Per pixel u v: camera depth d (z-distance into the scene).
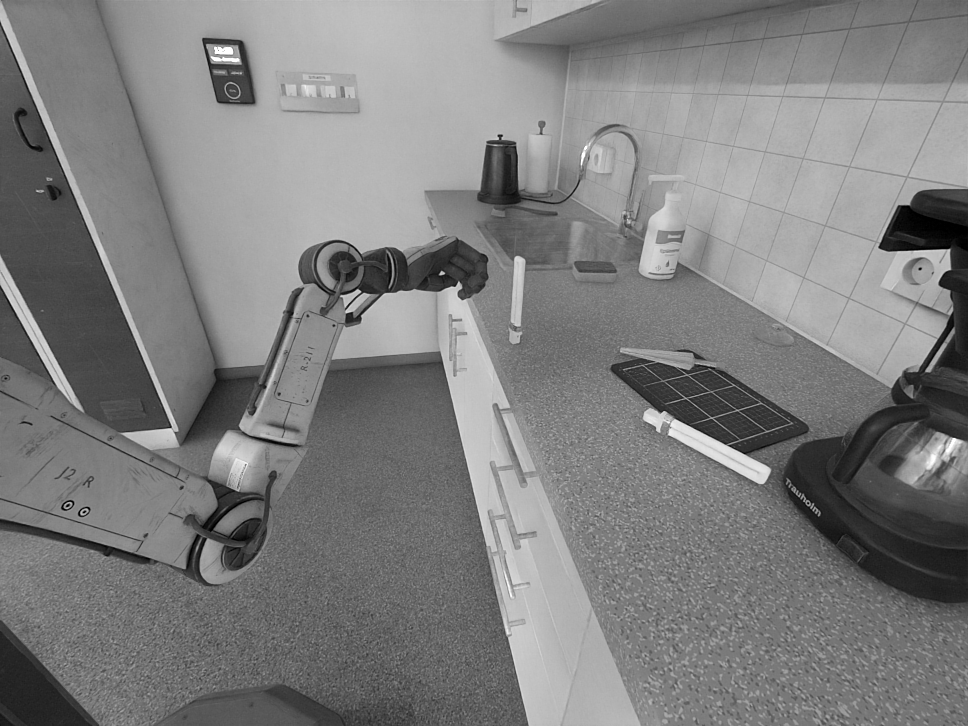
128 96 1.637
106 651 1.180
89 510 0.358
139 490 0.392
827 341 0.834
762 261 0.966
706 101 1.092
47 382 0.311
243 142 1.782
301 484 1.691
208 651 1.188
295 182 1.893
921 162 0.666
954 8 0.614
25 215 1.332
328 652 1.196
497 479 0.863
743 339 0.857
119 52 1.572
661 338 0.849
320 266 0.558
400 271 0.631
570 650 0.640
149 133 1.704
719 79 1.045
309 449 1.853
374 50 1.722
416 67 1.778
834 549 0.462
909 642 0.385
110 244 1.456
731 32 0.999
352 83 1.758
